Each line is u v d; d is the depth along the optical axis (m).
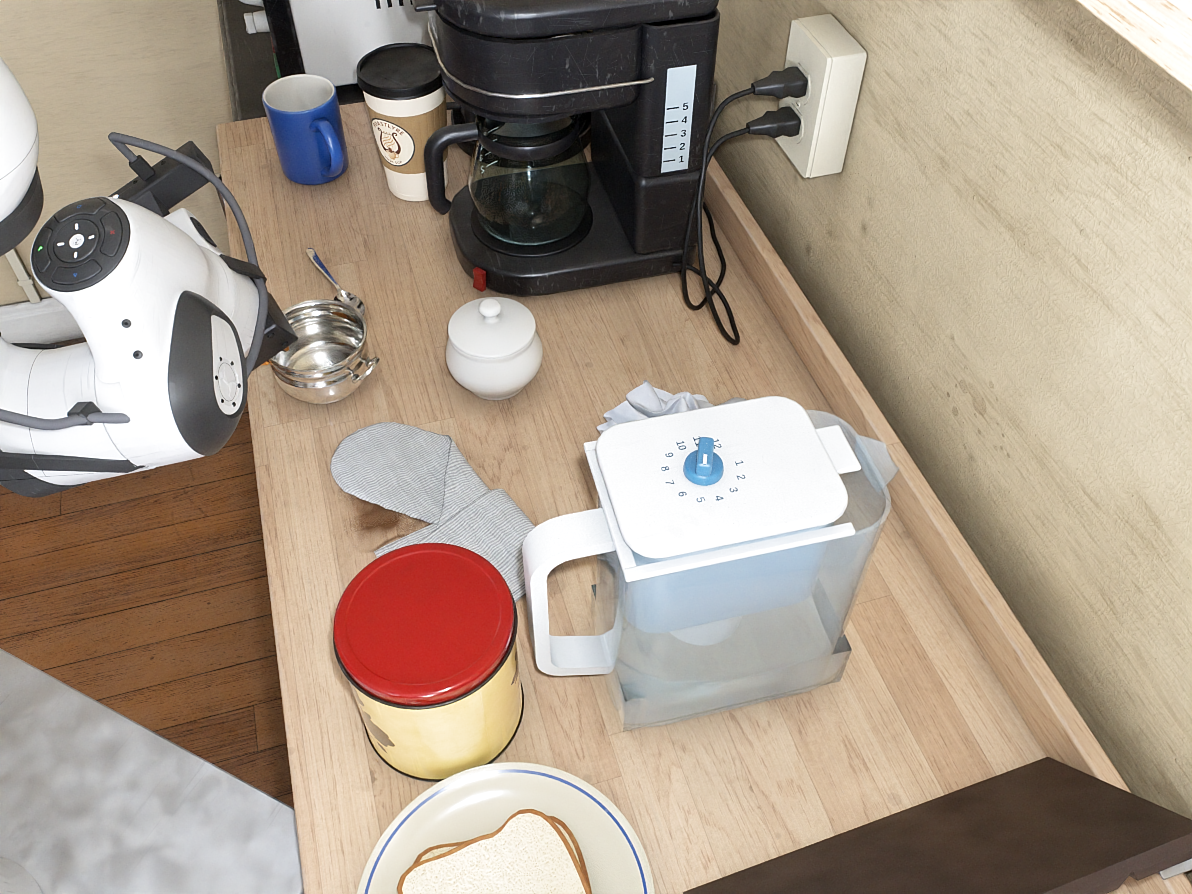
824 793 0.715
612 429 0.632
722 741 0.739
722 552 0.592
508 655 0.655
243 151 1.216
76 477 0.709
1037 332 0.710
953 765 0.729
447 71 0.895
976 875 0.598
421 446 0.913
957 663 0.781
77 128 1.933
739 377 0.978
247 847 0.747
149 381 0.671
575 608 0.811
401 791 0.714
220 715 1.676
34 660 1.739
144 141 0.821
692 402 0.914
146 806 0.766
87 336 0.667
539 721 0.748
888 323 0.906
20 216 0.561
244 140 1.231
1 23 1.764
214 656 1.746
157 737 0.801
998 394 0.770
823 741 0.740
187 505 1.955
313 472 0.899
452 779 0.700
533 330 0.919
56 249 0.660
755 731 0.744
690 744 0.738
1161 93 0.562
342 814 0.703
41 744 0.797
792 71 0.878
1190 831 0.588
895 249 0.867
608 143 1.046
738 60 1.093
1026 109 0.670
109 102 1.916
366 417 0.941
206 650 1.753
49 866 0.737
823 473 0.610
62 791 0.773
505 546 0.831
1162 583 0.645
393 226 1.125
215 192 2.113
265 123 1.255
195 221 0.832
